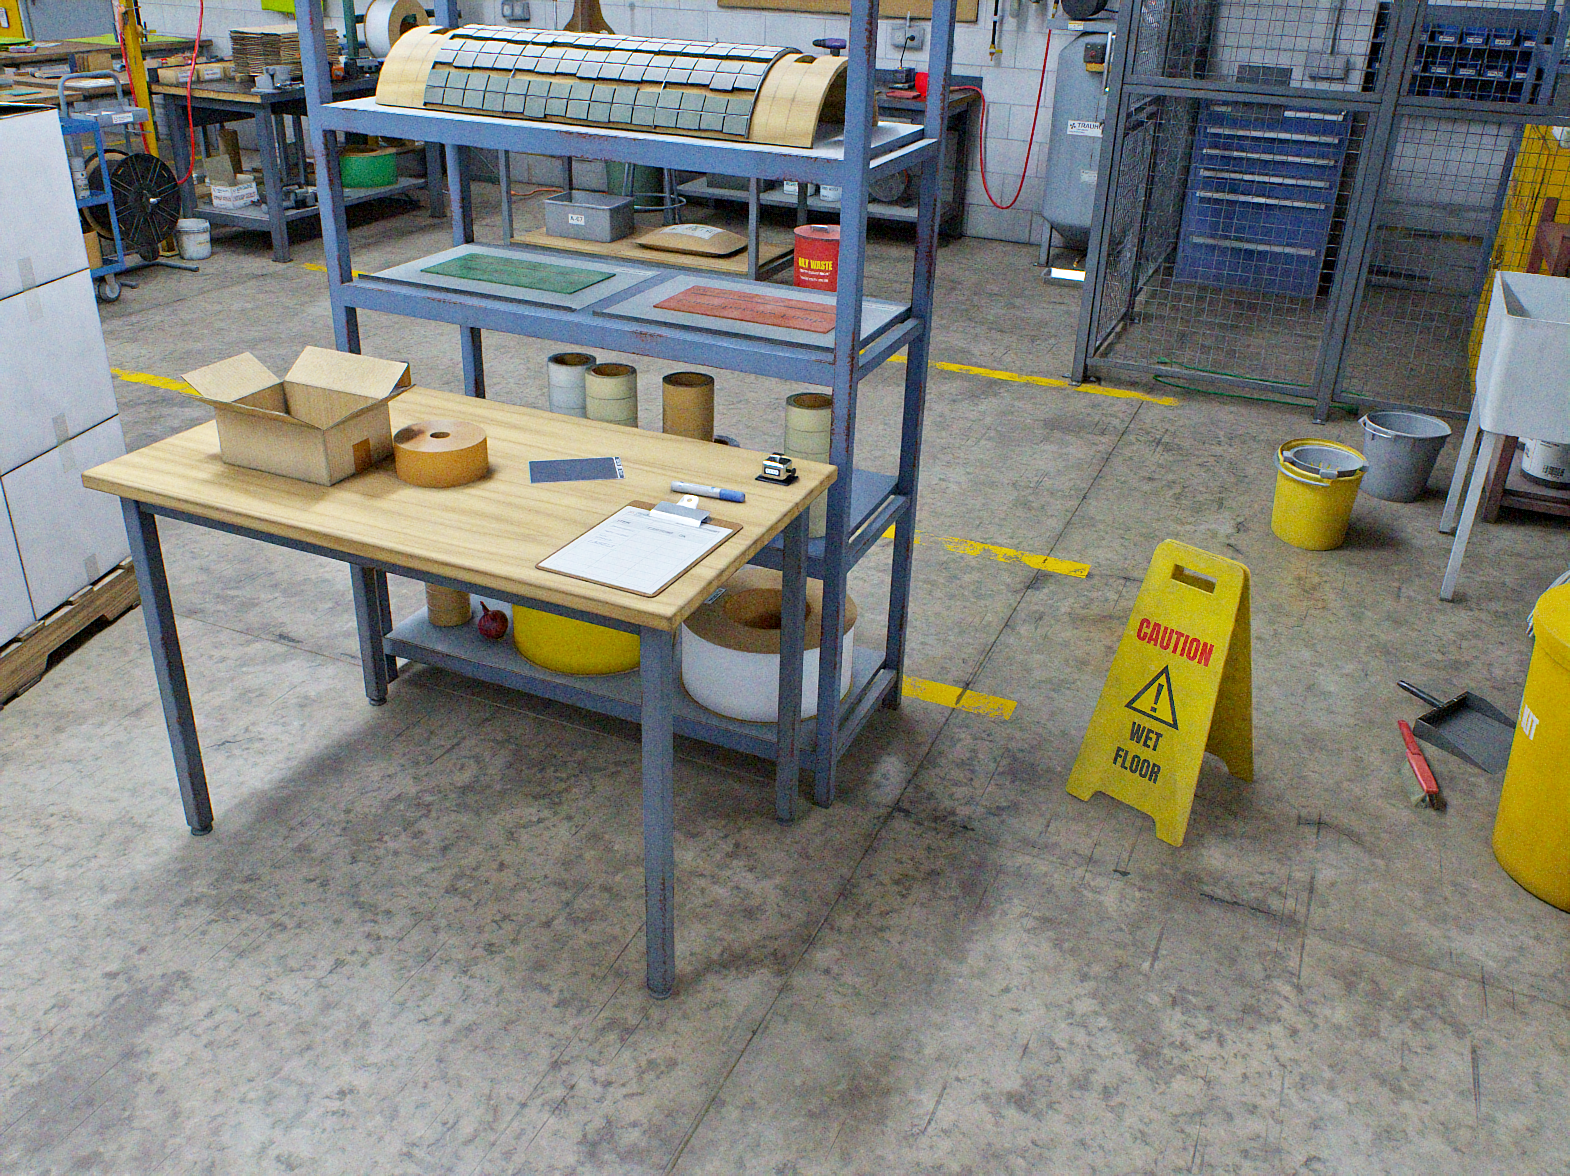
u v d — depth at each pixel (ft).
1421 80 23.335
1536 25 22.361
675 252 21.847
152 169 22.195
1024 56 25.824
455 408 9.372
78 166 20.380
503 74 8.945
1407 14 15.781
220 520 7.797
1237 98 16.894
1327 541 14.228
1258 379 18.200
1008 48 25.884
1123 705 9.818
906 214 25.940
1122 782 9.856
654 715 7.218
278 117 26.772
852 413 8.579
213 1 32.904
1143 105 19.342
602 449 8.758
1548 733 8.848
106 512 11.835
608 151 8.477
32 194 10.546
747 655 9.832
